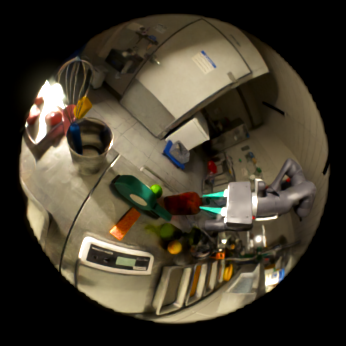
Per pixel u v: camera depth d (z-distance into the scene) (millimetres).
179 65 895
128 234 266
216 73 876
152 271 251
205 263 384
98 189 251
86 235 172
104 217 234
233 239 869
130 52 781
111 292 93
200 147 3780
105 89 1273
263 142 2535
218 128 3339
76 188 199
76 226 161
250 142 2985
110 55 606
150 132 1864
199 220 587
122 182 243
